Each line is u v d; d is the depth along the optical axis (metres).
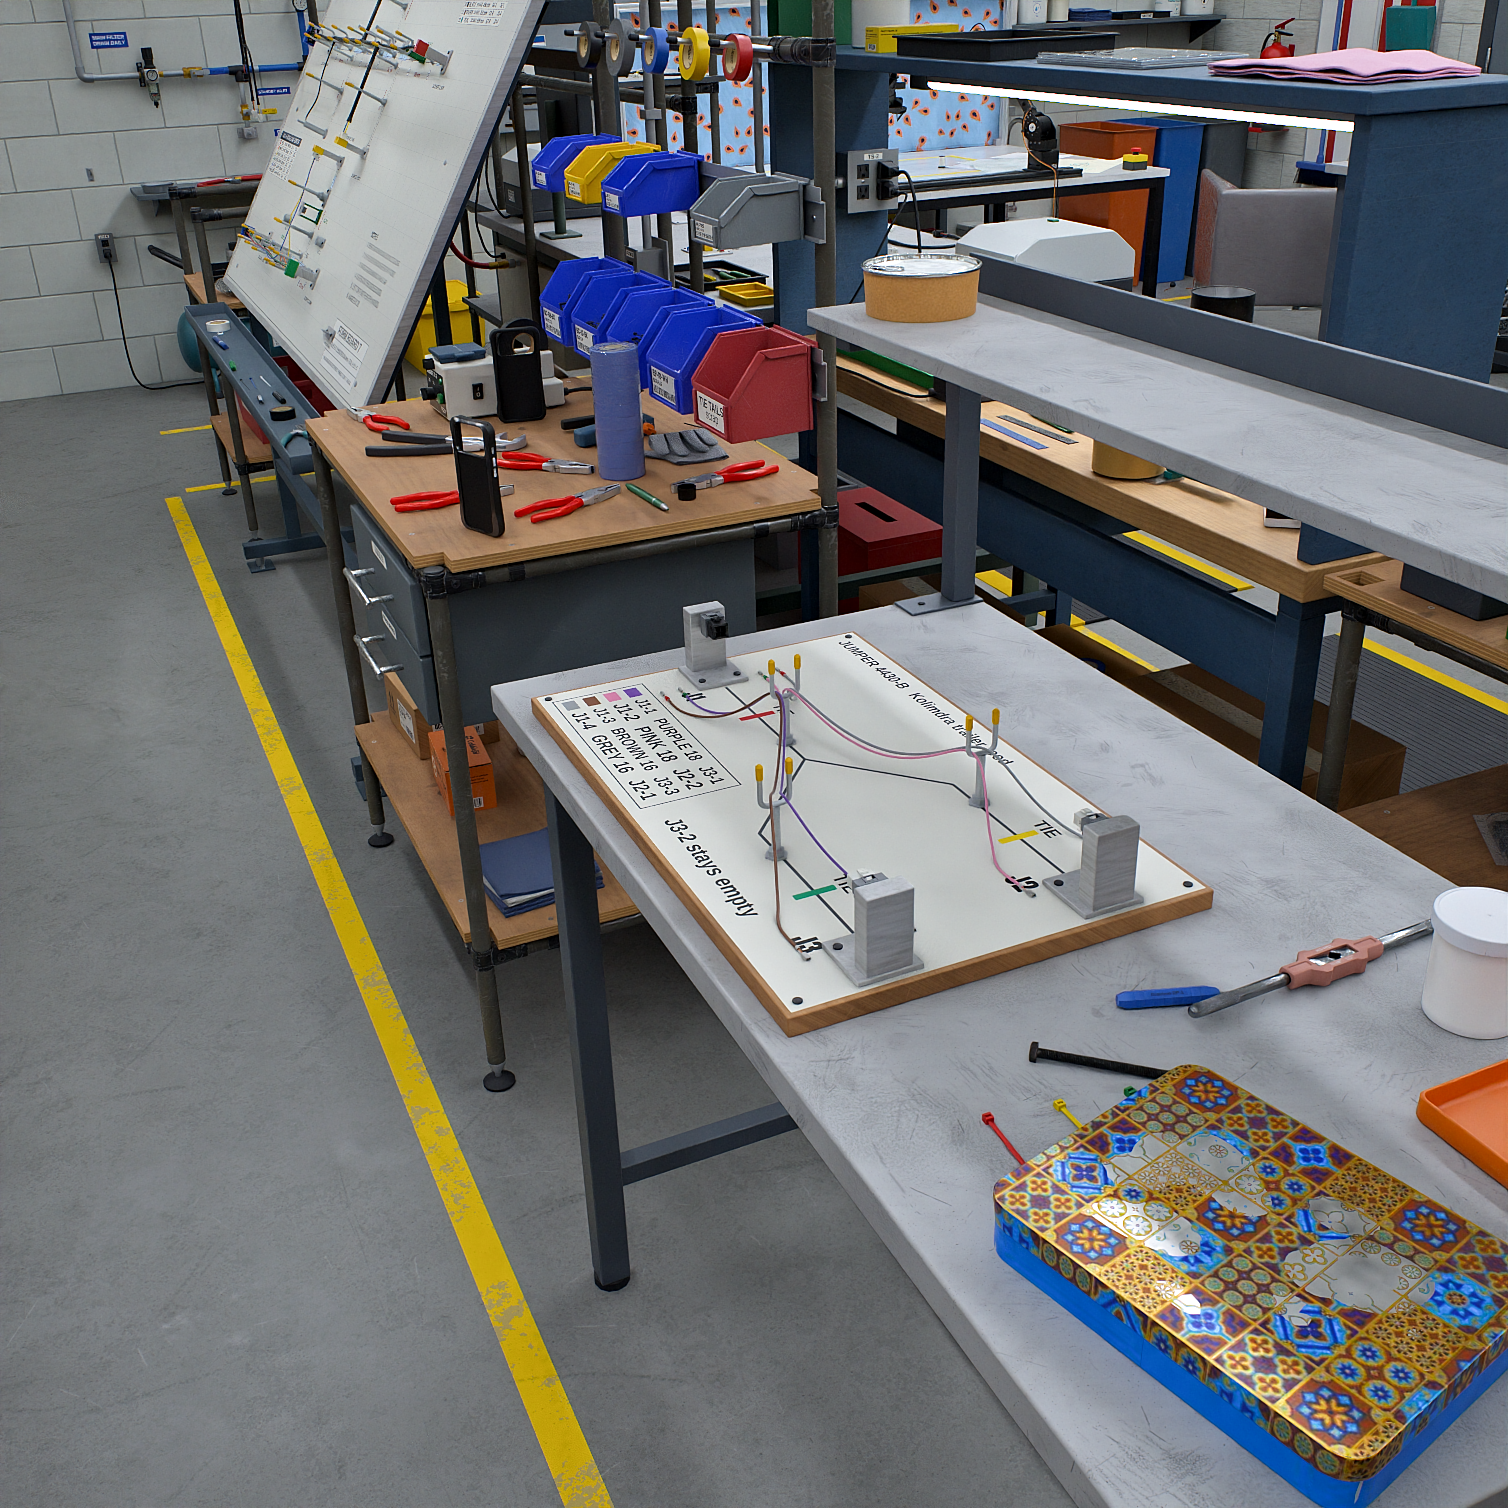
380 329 2.937
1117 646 3.883
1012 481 3.021
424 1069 2.466
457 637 2.181
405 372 6.800
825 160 2.042
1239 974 1.181
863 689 1.619
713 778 1.452
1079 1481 0.807
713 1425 1.849
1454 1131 0.998
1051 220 3.280
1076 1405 0.835
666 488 2.292
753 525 2.214
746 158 6.657
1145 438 1.200
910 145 6.949
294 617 4.231
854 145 3.123
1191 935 1.230
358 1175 2.253
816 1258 2.082
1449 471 1.098
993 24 6.859
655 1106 2.370
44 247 6.371
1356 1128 1.024
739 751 1.500
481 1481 1.790
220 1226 2.169
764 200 2.056
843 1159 1.020
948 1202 0.974
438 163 2.920
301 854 3.084
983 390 1.394
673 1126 2.328
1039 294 1.631
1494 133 1.799
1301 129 7.718
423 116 3.097
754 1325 1.983
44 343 6.510
